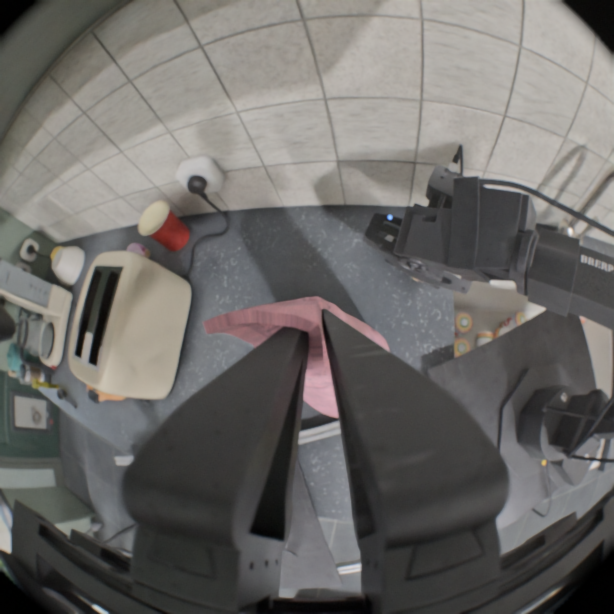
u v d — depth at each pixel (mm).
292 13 176
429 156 375
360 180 471
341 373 58
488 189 152
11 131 232
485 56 165
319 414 449
